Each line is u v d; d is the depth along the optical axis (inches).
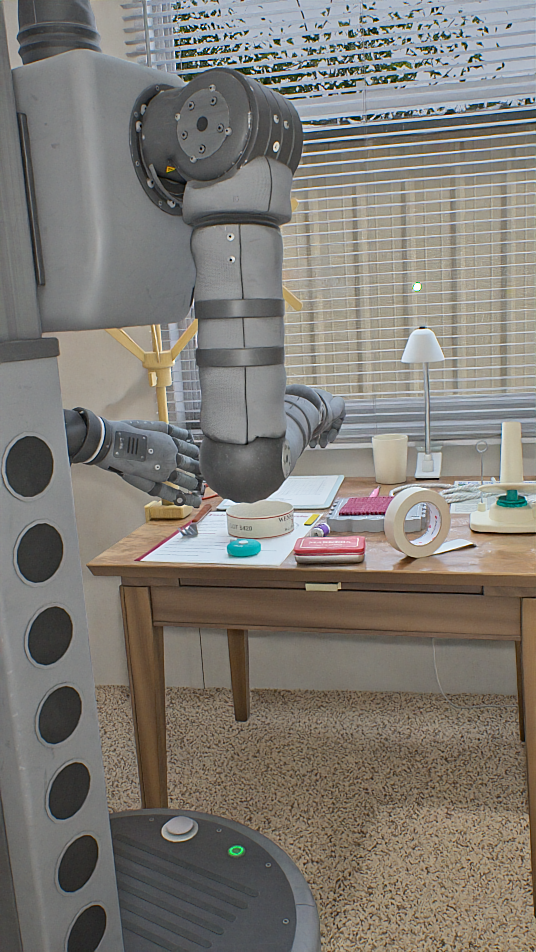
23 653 27.45
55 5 28.82
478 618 43.58
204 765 63.93
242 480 27.93
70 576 28.94
